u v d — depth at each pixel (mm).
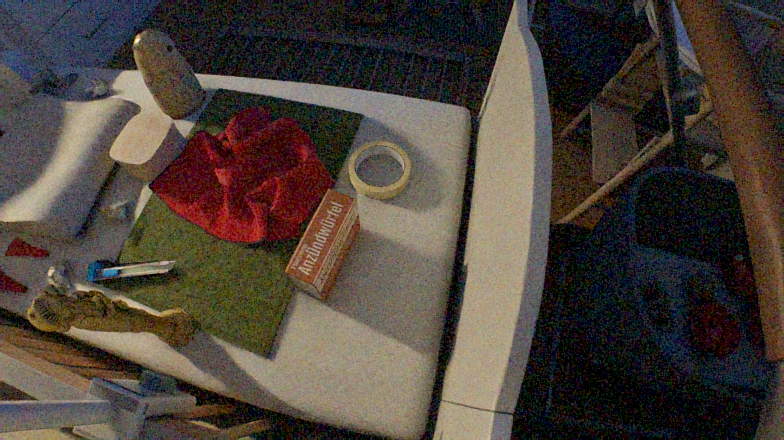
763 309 133
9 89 660
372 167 611
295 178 571
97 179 562
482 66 1583
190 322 486
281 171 583
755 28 924
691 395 443
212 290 515
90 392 256
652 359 408
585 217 1265
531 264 255
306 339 493
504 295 292
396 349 490
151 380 303
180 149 608
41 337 496
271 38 1632
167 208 571
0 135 641
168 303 504
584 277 569
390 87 1500
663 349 379
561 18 1324
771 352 123
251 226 557
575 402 997
